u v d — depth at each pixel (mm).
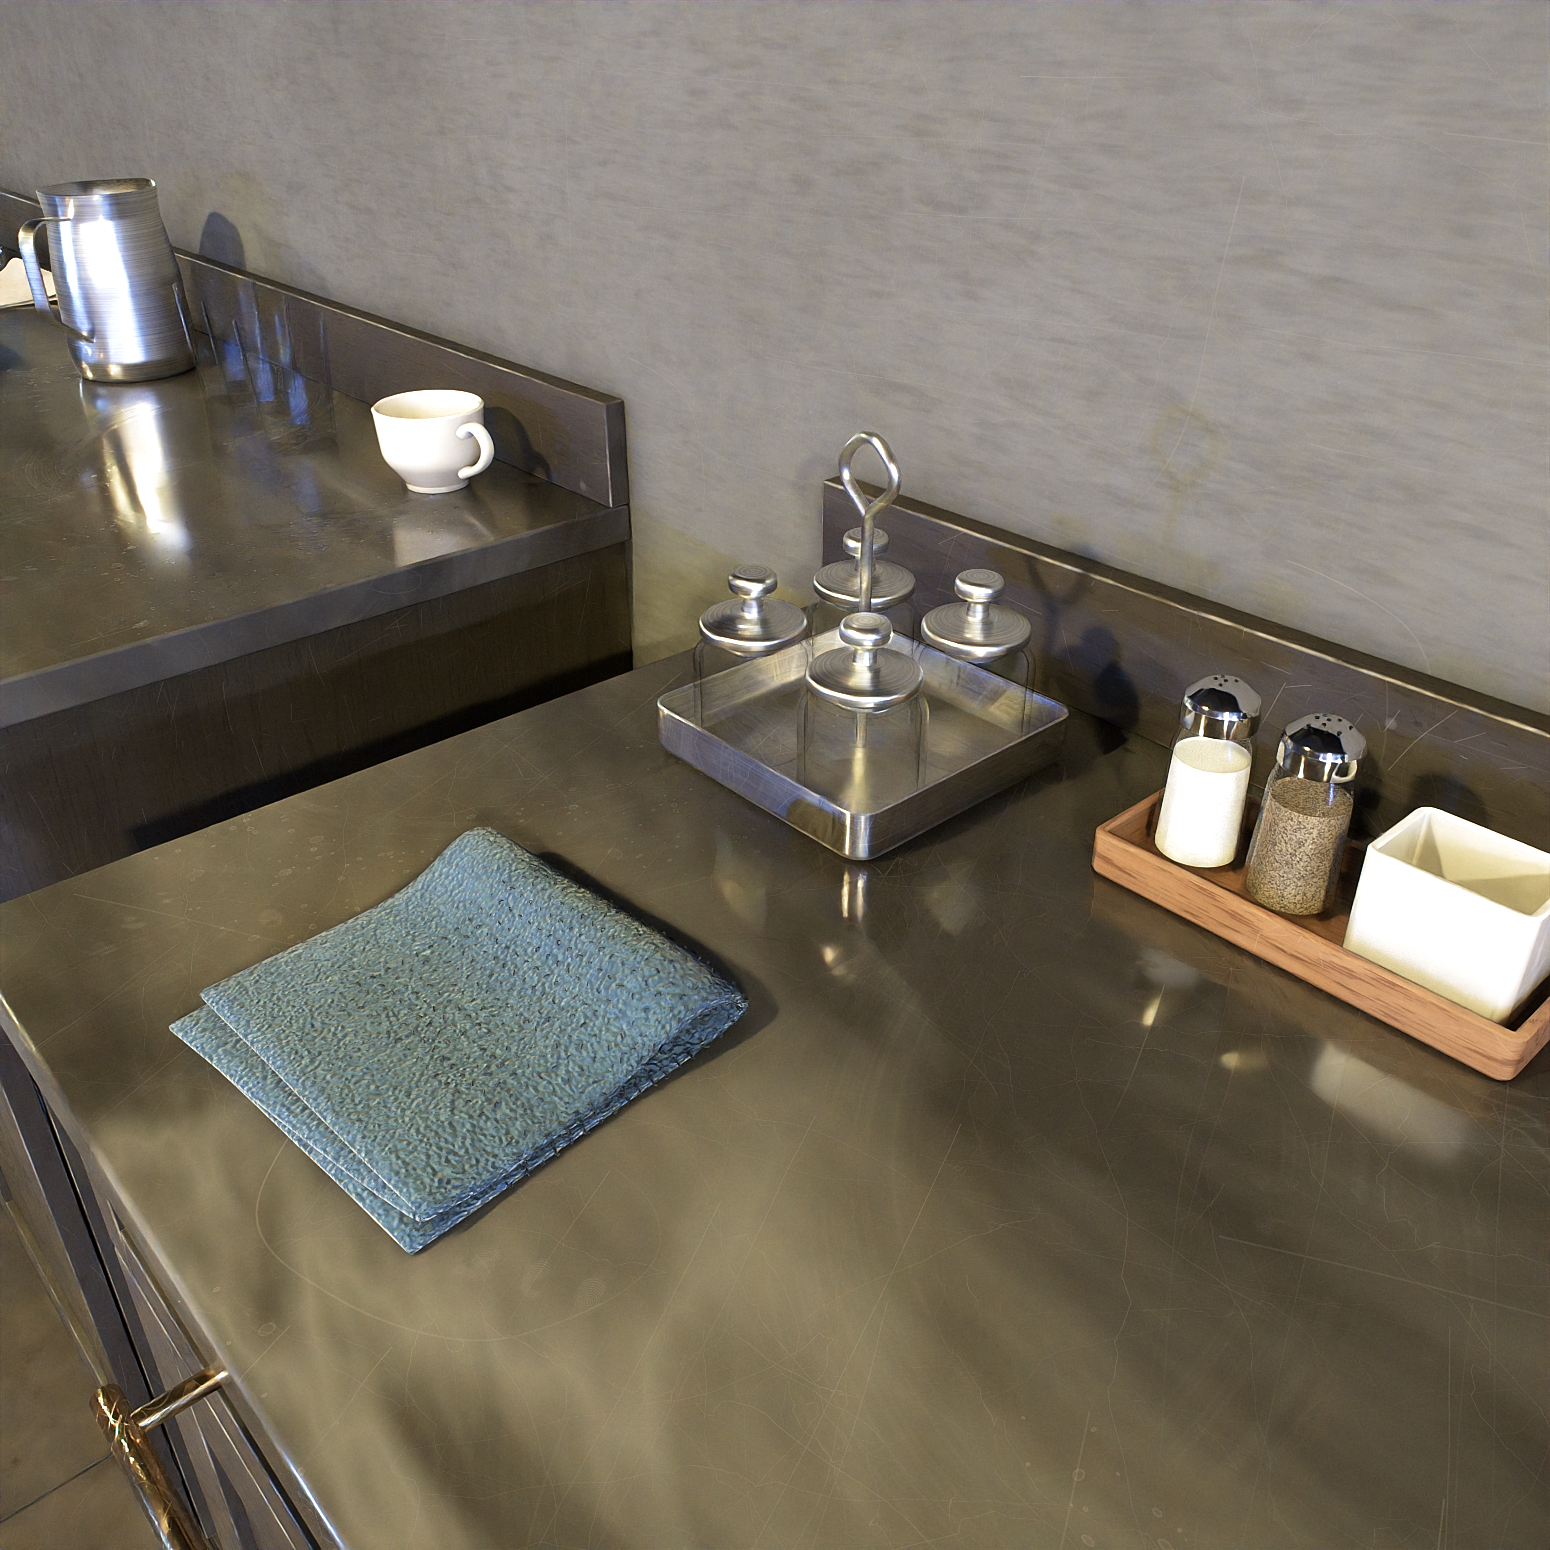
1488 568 580
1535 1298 423
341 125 1179
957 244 731
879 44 724
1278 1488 370
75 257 1289
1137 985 552
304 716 940
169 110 1439
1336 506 622
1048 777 694
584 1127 481
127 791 875
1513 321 540
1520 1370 401
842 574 719
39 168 1818
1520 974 501
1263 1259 436
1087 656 737
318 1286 427
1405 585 610
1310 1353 406
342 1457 378
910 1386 397
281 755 939
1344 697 631
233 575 924
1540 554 563
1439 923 515
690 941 578
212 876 619
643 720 746
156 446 1172
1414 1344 409
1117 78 630
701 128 847
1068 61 646
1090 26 631
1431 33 527
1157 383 669
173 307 1347
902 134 733
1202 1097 498
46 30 1626
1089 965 563
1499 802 593
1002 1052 518
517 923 559
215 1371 427
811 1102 496
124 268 1300
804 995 547
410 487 1071
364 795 679
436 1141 465
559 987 529
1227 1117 489
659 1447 381
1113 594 710
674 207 891
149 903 601
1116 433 697
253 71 1267
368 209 1194
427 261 1149
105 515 1025
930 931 583
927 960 566
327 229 1264
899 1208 454
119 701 849
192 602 885
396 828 653
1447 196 543
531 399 1067
